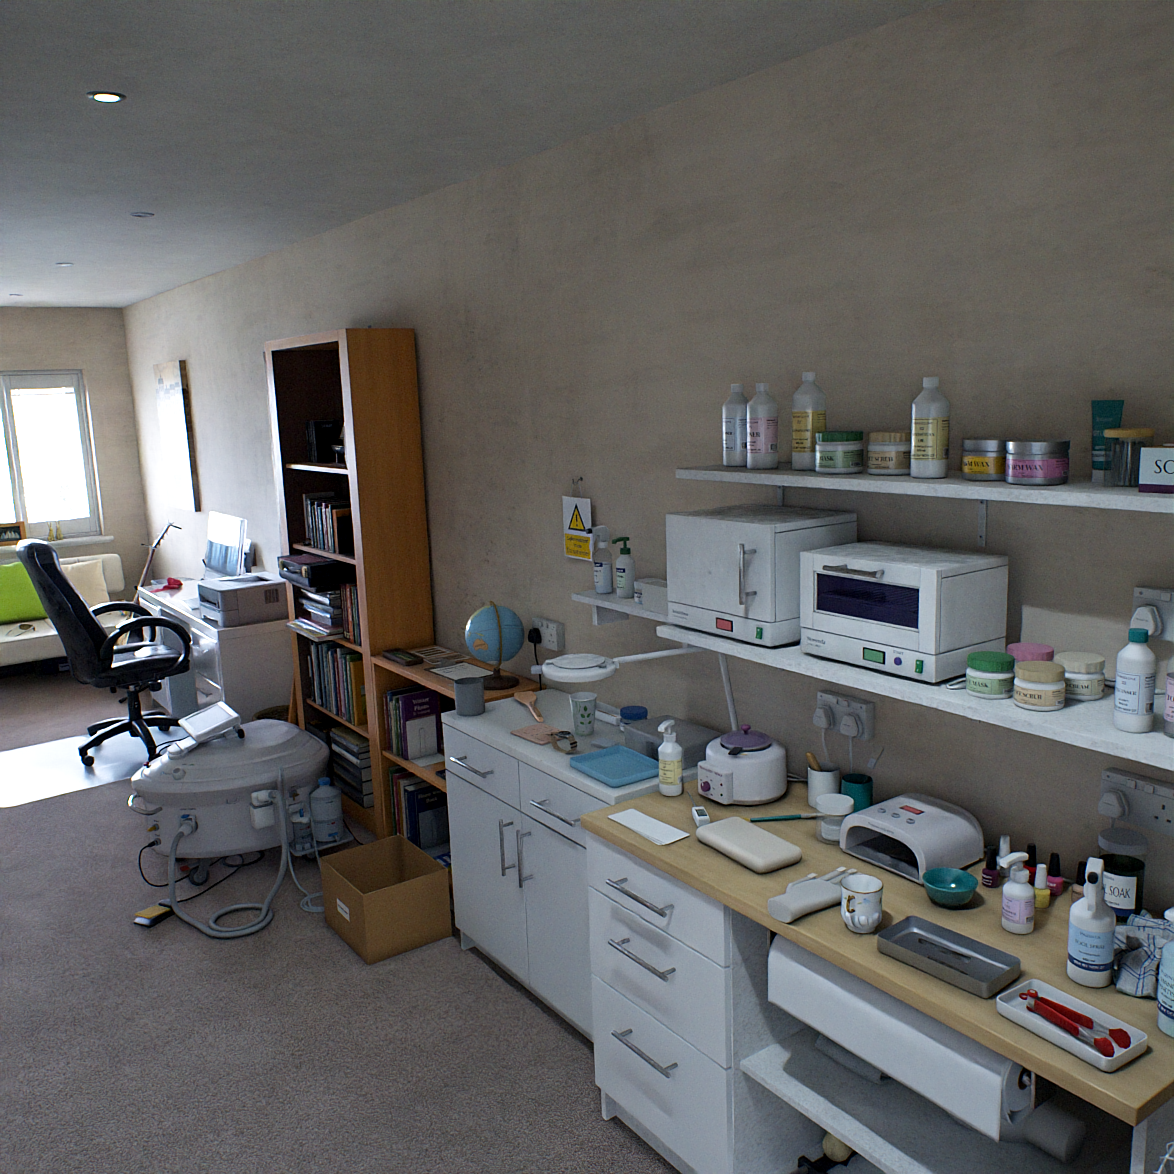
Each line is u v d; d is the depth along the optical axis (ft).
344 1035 9.883
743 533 7.455
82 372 25.441
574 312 10.472
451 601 13.472
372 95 8.354
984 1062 5.422
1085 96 6.113
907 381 7.377
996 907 6.472
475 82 8.109
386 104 8.627
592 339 10.290
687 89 8.520
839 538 7.650
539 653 11.888
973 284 6.860
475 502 12.617
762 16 6.886
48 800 16.101
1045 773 6.912
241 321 18.576
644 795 8.455
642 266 9.532
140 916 12.094
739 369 8.705
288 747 13.335
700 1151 7.483
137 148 9.786
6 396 24.625
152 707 20.847
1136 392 6.103
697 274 8.961
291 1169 8.188
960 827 6.982
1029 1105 5.514
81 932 12.011
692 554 7.936
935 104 6.909
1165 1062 4.970
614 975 8.095
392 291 13.651
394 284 13.578
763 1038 7.286
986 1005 5.472
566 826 9.137
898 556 6.778
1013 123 6.491
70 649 17.176
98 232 14.406
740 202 8.444
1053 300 6.435
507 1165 8.144
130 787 16.519
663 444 9.628
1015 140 6.495
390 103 8.602
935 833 6.865
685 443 9.379
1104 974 5.567
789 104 7.902
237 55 7.267
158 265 18.046
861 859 7.186
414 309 13.223
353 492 13.117
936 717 7.561
